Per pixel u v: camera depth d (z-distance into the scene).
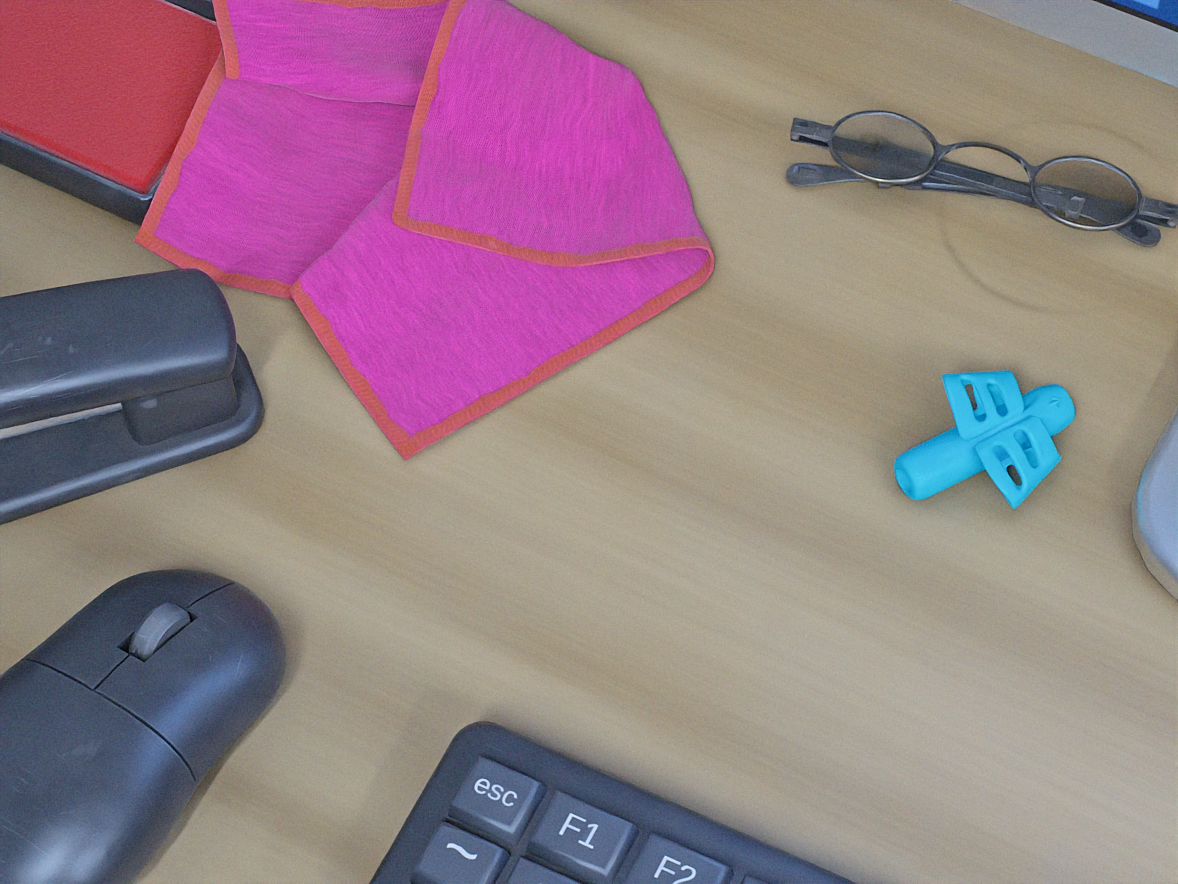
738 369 0.825
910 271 0.841
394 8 0.892
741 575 0.788
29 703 0.732
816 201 0.856
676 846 0.718
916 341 0.828
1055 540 0.791
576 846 0.719
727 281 0.841
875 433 0.812
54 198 0.865
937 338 0.828
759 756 0.759
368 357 0.827
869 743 0.760
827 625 0.779
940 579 0.786
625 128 0.866
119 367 0.774
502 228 0.846
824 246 0.847
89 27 0.882
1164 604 0.780
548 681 0.773
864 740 0.760
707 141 0.869
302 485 0.808
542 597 0.787
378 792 0.757
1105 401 0.815
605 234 0.847
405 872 0.725
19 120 0.863
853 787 0.753
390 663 0.777
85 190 0.856
